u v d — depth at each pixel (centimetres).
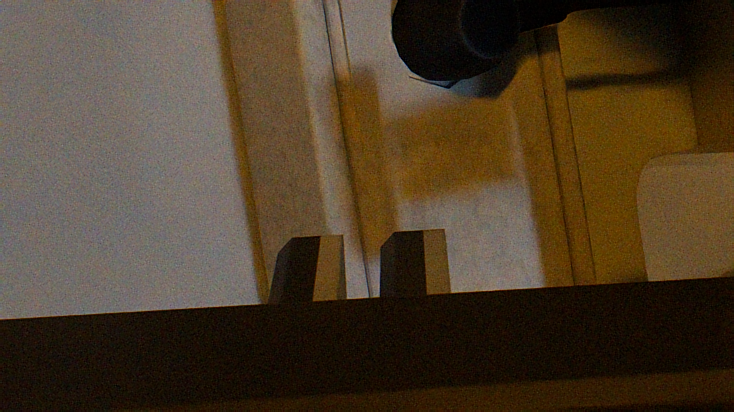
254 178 65.1
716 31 76.3
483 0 62.1
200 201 64.5
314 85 61.7
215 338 19.6
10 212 60.5
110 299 62.3
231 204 65.2
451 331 19.7
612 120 75.7
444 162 64.5
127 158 63.1
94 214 62.2
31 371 18.9
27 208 60.8
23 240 60.7
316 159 61.7
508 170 66.1
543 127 67.1
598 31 75.7
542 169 67.0
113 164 62.7
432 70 63.1
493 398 18.5
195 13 65.0
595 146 75.1
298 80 61.9
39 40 61.6
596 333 19.6
